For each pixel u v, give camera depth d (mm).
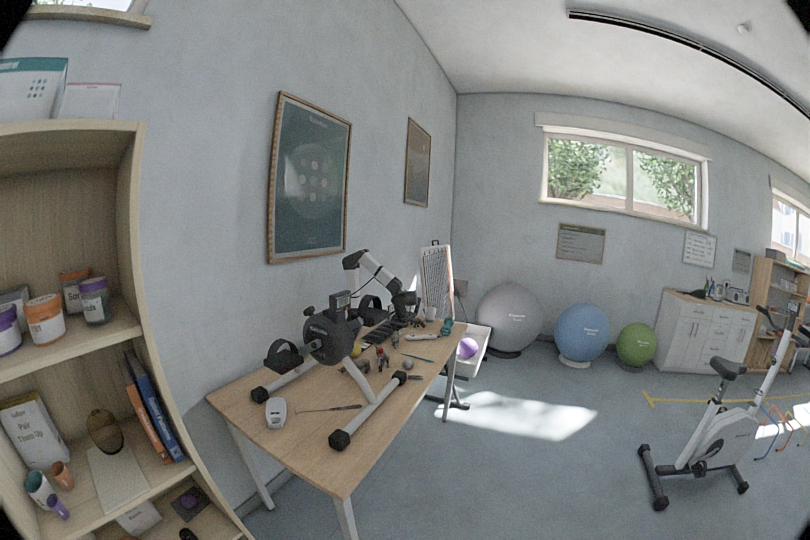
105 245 366
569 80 2050
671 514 559
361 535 823
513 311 2408
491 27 1520
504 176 2935
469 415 1761
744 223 1529
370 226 1610
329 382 910
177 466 347
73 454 172
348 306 777
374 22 1184
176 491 479
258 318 932
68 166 205
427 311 1556
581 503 892
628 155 2351
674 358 1933
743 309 1396
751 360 1366
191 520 405
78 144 162
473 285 3331
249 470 776
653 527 550
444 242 3127
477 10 1330
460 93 2913
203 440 671
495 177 2981
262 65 690
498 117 2806
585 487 991
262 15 580
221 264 757
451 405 1881
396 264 2018
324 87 1015
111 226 375
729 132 1307
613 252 2544
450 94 2708
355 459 573
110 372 376
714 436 631
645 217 2267
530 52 1761
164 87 408
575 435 1437
